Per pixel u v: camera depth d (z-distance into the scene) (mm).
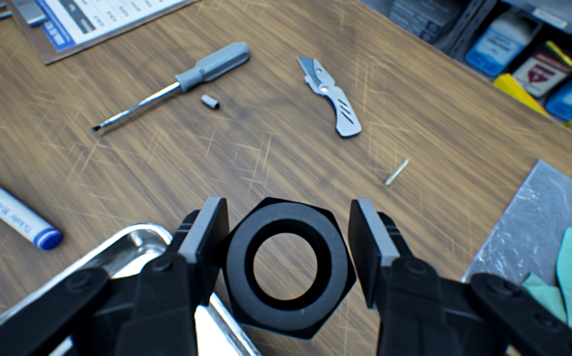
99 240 248
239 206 269
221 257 101
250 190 276
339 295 97
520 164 306
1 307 223
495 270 256
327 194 279
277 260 250
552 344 56
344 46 370
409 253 89
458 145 313
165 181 276
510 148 315
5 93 309
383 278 81
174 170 281
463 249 263
